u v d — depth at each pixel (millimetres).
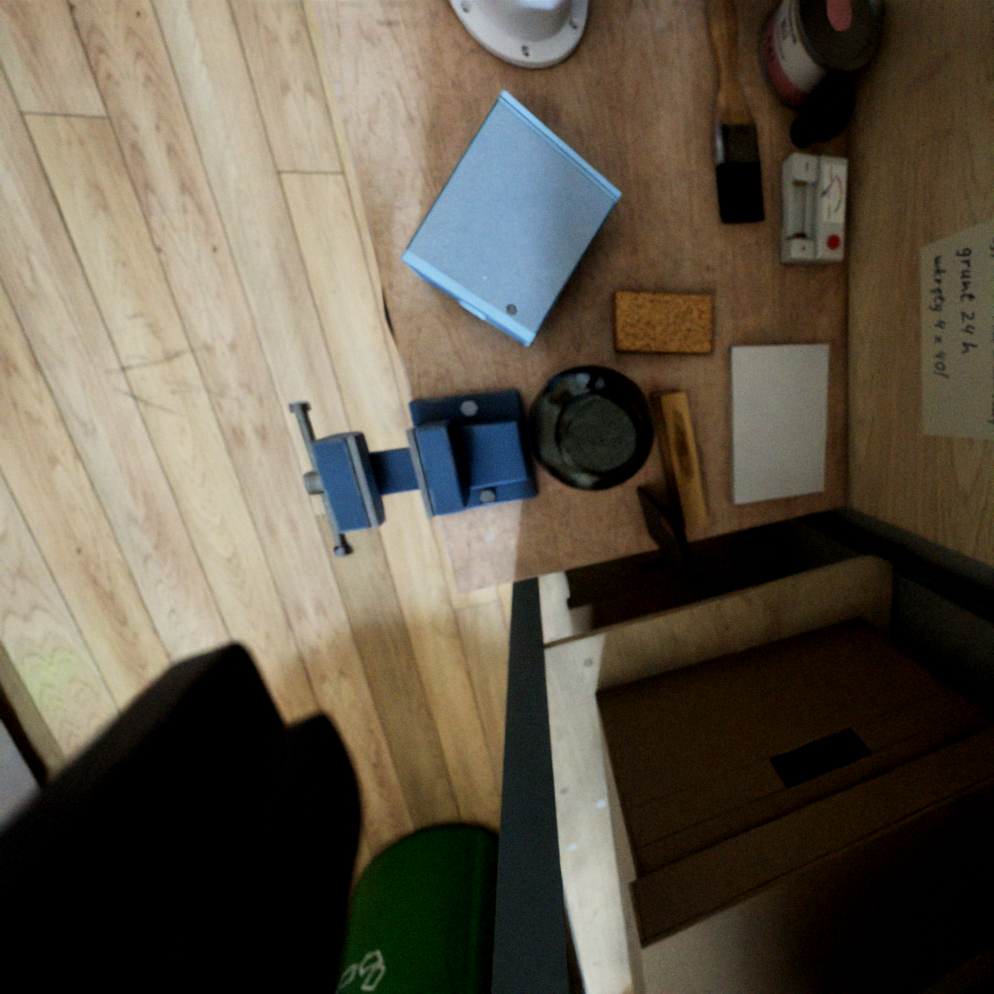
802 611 576
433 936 1191
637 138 470
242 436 1107
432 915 1236
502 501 487
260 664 1223
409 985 1088
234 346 1067
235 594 1171
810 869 309
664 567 773
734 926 295
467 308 418
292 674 1254
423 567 1310
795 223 535
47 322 957
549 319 478
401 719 1380
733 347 541
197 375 1056
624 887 456
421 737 1413
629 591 695
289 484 1160
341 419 1168
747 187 503
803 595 571
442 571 1330
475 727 1465
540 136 364
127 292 988
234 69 971
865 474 616
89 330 981
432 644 1365
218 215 1011
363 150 399
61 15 878
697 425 560
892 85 474
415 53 397
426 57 400
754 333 559
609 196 392
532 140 363
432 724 1416
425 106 406
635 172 476
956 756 386
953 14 404
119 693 1133
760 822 348
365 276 1123
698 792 375
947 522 502
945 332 464
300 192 1049
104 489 1043
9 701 1065
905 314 508
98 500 1044
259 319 1072
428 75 403
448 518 486
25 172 904
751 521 616
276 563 1187
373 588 1277
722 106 478
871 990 367
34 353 960
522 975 213
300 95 1014
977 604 467
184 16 931
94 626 1089
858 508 641
